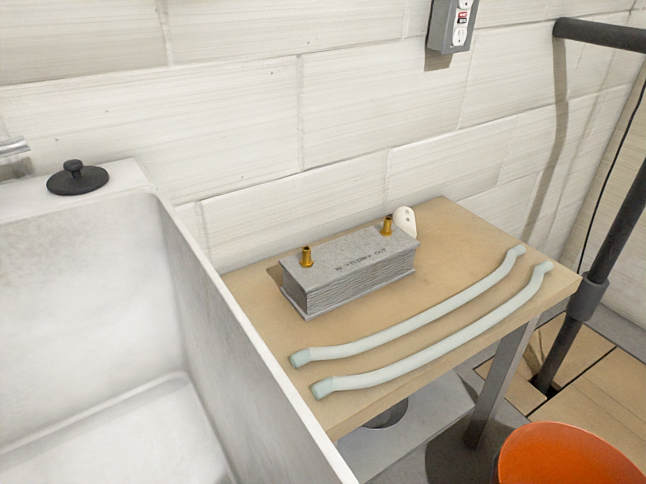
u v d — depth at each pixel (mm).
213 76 603
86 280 525
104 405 620
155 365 643
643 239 1417
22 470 546
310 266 695
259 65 631
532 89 1034
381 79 769
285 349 647
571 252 1647
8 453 563
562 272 808
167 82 574
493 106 984
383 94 789
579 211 1570
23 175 539
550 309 1576
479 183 1115
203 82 600
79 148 556
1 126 502
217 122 640
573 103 1170
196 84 596
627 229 961
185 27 553
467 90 910
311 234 869
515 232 1374
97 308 550
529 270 811
